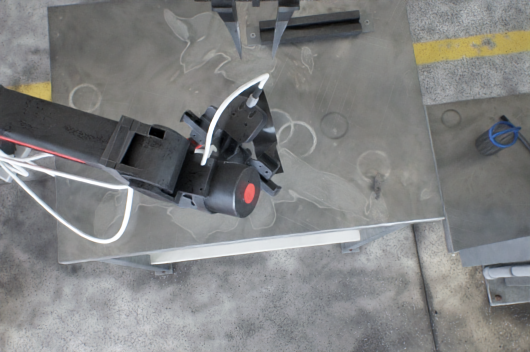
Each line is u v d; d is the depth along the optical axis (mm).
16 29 2013
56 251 1848
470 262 1140
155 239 976
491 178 1273
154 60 1046
